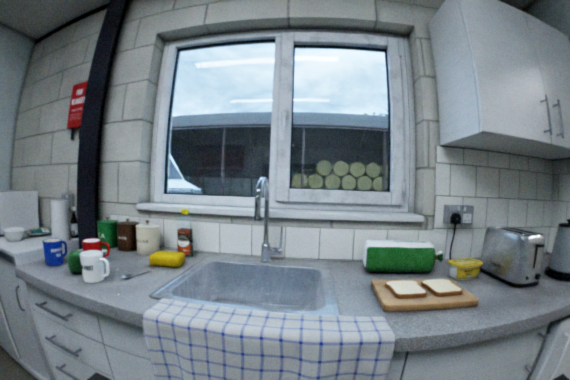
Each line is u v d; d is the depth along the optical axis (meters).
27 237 1.004
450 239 1.049
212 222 1.147
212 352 0.508
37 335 0.759
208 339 0.508
